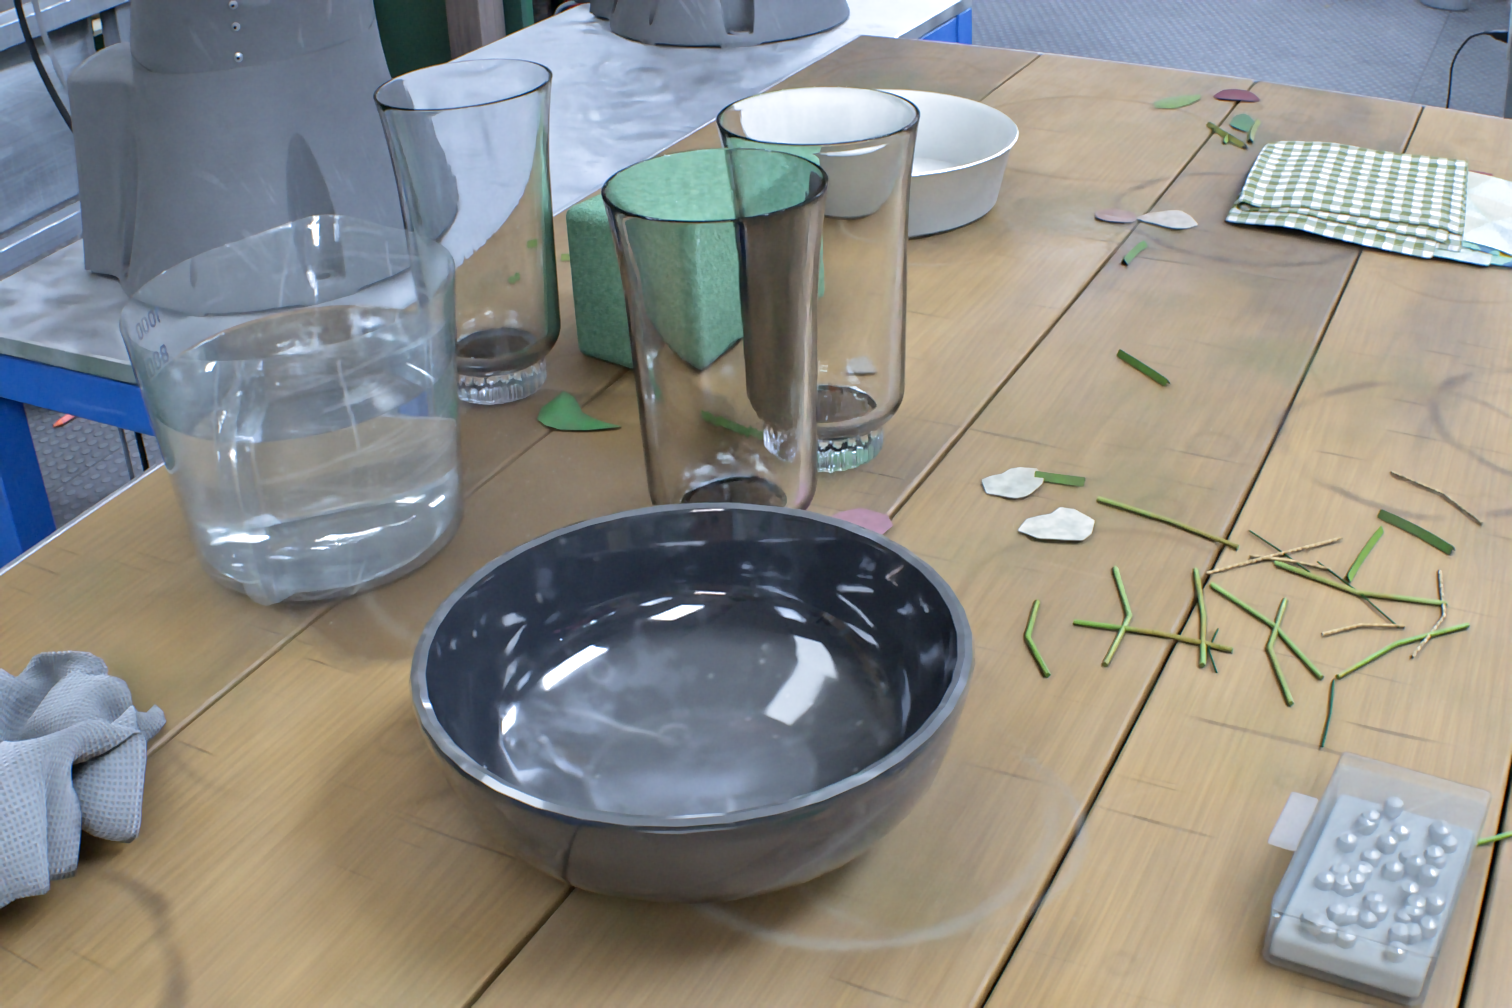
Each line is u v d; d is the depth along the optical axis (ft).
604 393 2.597
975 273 2.944
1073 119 3.703
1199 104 3.791
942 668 1.691
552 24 5.572
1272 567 2.088
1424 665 1.888
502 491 2.347
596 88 4.843
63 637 2.069
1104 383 2.553
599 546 1.883
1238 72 14.393
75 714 1.757
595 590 1.892
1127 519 2.206
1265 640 1.953
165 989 1.529
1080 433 2.418
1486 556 2.082
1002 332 2.726
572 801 1.716
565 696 1.839
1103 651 1.953
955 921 1.584
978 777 1.769
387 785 1.797
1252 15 16.235
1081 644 1.968
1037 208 3.215
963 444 2.404
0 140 6.140
